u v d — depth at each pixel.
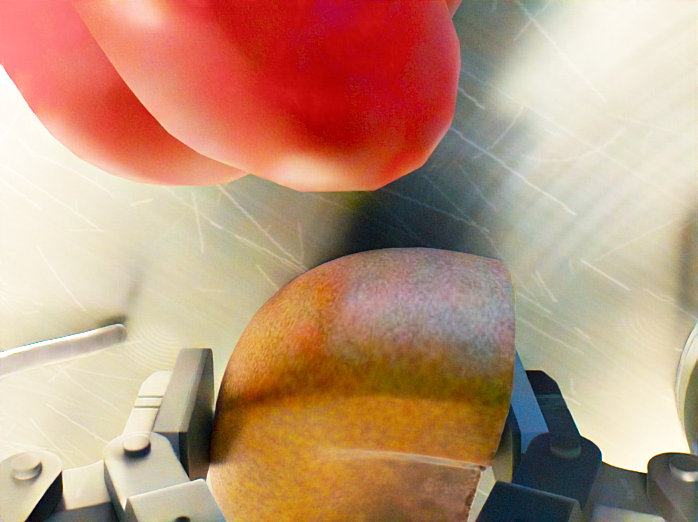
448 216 0.218
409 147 0.132
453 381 0.181
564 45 0.196
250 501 0.202
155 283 0.239
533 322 0.226
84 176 0.229
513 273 0.221
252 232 0.228
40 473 0.168
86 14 0.133
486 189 0.213
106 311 0.246
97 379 0.256
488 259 0.201
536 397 0.196
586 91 0.200
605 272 0.217
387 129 0.129
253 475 0.199
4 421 0.268
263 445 0.194
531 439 0.177
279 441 0.192
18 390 0.262
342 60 0.124
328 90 0.125
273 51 0.122
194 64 0.126
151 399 0.201
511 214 0.215
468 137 0.209
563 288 0.221
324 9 0.122
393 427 0.186
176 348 0.247
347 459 0.194
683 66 0.194
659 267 0.215
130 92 0.138
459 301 0.187
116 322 0.247
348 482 0.198
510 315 0.186
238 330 0.241
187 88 0.129
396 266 0.195
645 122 0.201
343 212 0.222
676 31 0.191
